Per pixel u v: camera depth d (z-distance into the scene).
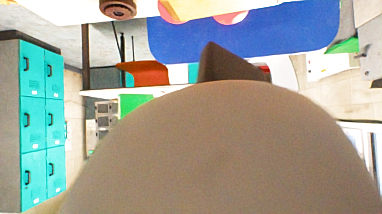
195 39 0.496
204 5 0.213
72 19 0.381
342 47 1.344
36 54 2.169
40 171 2.146
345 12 1.269
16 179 1.936
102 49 2.669
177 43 0.503
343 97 1.783
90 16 0.373
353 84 1.653
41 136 2.181
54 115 2.378
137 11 0.362
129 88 1.421
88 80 1.500
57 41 2.336
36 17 1.780
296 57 2.682
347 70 1.650
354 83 1.641
